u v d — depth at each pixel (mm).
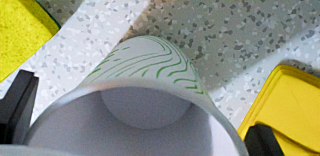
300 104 253
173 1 247
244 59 256
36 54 259
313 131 257
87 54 258
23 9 227
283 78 249
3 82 265
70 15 251
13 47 232
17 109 144
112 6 249
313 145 260
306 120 256
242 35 252
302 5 246
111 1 248
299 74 251
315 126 256
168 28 252
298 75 251
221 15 249
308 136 258
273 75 254
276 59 256
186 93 146
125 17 251
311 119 255
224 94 263
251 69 258
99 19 251
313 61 256
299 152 258
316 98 252
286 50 254
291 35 251
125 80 146
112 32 254
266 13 248
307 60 256
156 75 161
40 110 269
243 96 263
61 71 262
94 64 260
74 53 258
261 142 168
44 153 105
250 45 254
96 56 258
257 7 247
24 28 230
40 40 231
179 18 250
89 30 254
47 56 259
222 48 255
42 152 105
